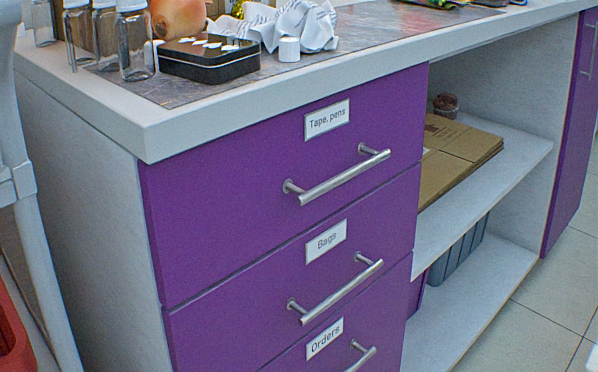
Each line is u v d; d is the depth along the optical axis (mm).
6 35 303
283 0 915
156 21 570
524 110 1475
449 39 689
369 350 726
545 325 1458
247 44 488
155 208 428
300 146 541
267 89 469
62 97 539
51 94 574
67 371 476
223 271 509
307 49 557
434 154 1286
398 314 834
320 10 565
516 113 1499
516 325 1471
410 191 744
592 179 2283
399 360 897
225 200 485
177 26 570
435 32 666
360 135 614
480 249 1615
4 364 478
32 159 773
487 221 1629
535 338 1415
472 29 733
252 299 553
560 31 1311
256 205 518
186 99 431
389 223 724
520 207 1580
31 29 842
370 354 722
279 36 536
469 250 1574
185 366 506
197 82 473
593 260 1725
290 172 541
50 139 635
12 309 555
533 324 1468
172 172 431
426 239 1008
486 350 1393
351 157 613
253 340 575
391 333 836
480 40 763
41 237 422
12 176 386
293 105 500
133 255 492
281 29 542
